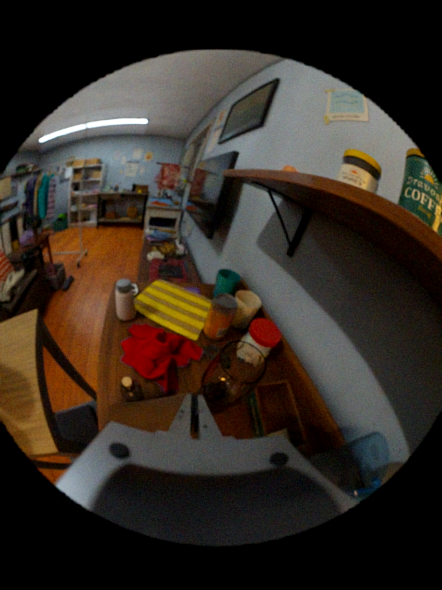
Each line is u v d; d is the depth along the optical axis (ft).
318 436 0.820
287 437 0.800
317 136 0.811
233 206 2.396
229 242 2.539
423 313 0.372
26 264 2.363
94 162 6.452
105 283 5.477
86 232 8.668
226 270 1.907
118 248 7.883
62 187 6.807
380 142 0.300
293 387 1.194
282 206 1.459
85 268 5.758
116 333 1.168
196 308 1.672
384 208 0.223
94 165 6.554
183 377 1.076
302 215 1.245
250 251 2.028
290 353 1.277
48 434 0.282
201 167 2.841
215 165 2.122
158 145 8.258
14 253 2.053
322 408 0.883
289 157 1.222
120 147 7.147
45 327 0.959
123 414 0.568
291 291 1.435
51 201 3.493
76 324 3.691
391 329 0.590
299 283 1.346
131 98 1.982
